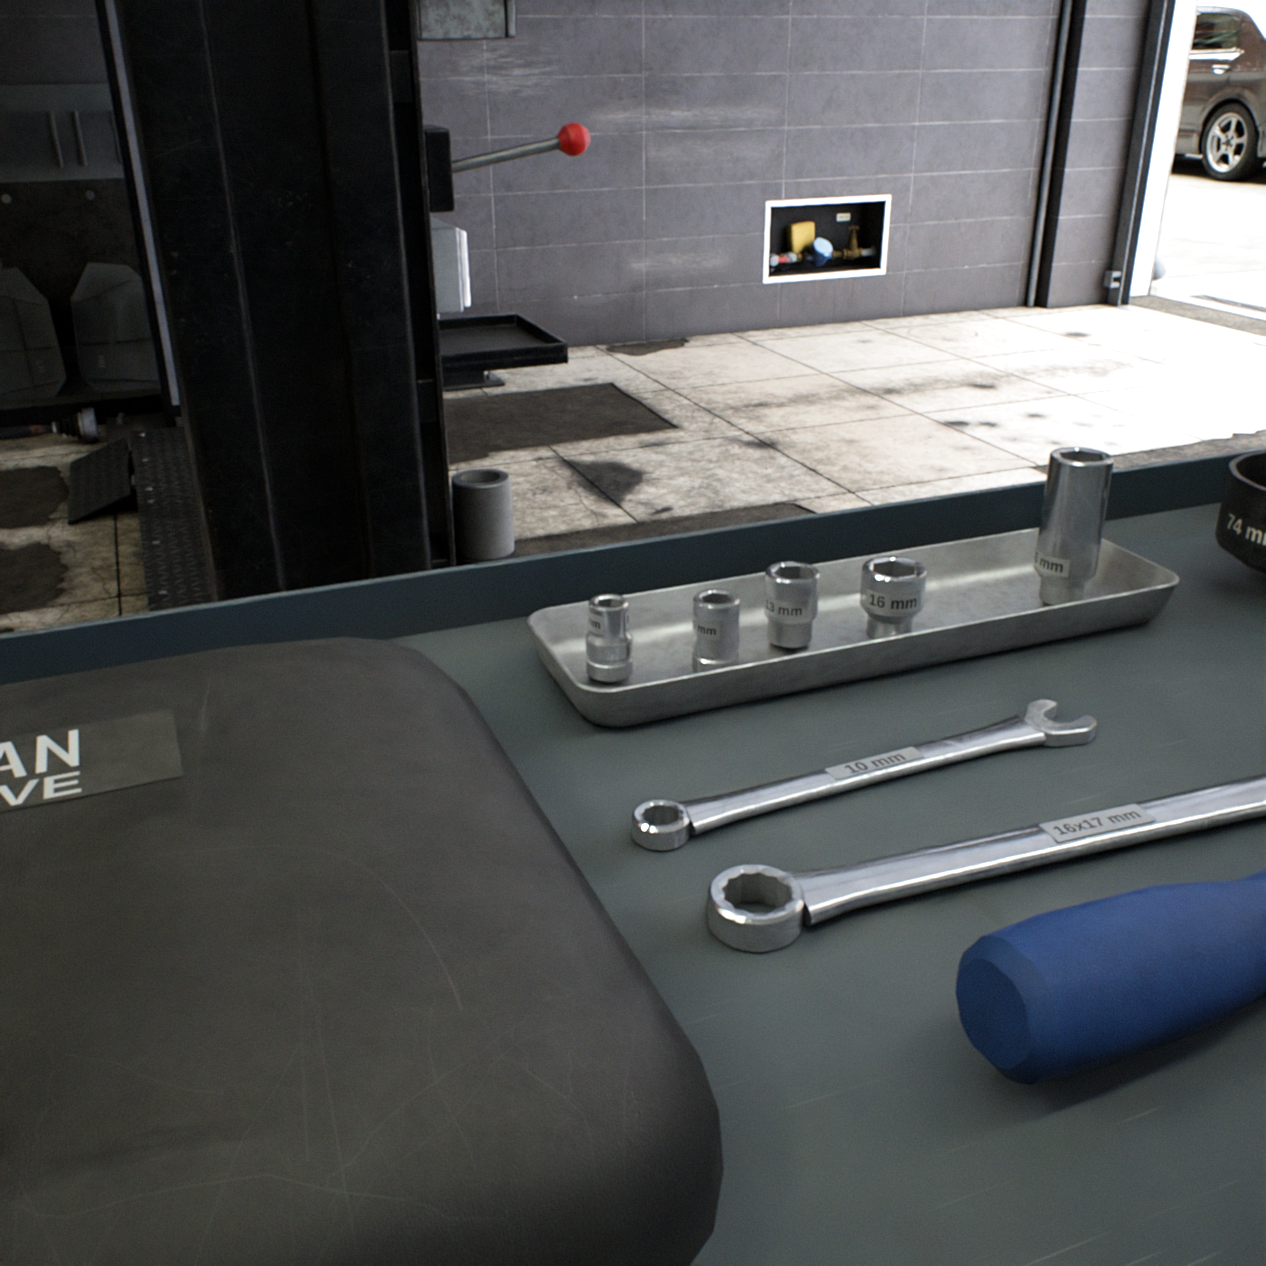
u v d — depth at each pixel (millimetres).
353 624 485
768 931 323
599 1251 225
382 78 1264
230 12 1214
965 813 386
